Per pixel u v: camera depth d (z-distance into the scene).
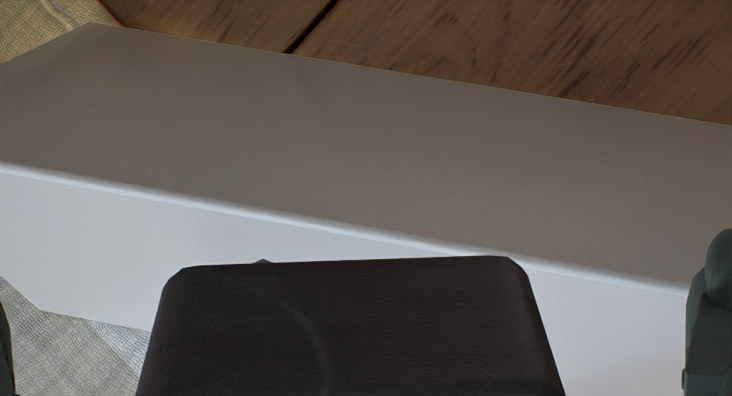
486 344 0.152
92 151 0.340
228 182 0.331
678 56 0.402
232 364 0.150
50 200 0.340
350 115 0.378
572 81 0.407
